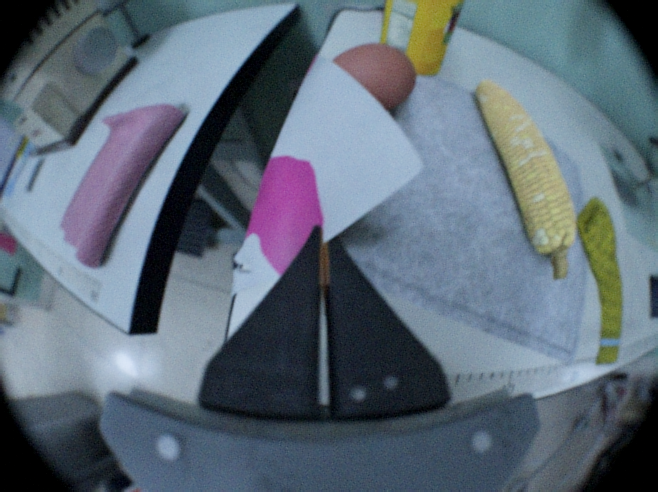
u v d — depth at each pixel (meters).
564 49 0.191
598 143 0.194
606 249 0.128
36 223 0.159
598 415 0.516
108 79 0.210
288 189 0.143
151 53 0.260
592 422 0.512
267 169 0.164
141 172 0.158
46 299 0.765
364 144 0.110
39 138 0.156
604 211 0.147
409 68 0.134
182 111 0.190
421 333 0.129
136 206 0.158
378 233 0.146
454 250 0.142
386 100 0.148
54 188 0.175
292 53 0.420
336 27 0.239
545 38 0.199
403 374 0.054
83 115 0.191
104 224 0.133
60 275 0.137
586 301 0.126
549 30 0.177
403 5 0.130
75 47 0.108
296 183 0.141
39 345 0.694
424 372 0.055
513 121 0.132
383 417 0.051
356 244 0.144
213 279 0.894
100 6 0.125
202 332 0.827
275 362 0.056
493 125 0.152
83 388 0.668
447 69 0.208
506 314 0.127
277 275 0.135
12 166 0.254
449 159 0.163
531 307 0.127
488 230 0.146
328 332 0.076
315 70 0.159
